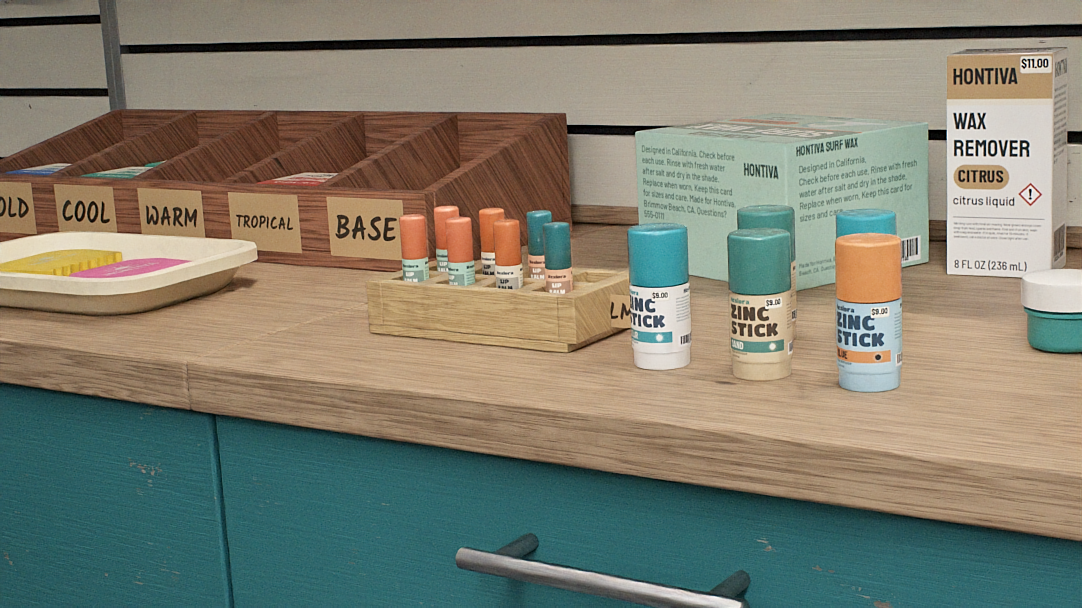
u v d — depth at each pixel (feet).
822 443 2.529
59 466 3.649
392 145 4.453
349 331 3.456
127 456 3.516
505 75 4.742
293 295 3.870
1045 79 3.512
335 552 3.232
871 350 2.759
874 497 2.497
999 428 2.539
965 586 2.509
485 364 3.113
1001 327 3.186
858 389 2.784
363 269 4.142
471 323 3.277
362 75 5.031
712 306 3.509
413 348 3.273
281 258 4.289
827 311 3.403
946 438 2.503
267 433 3.269
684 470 2.676
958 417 2.608
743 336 2.883
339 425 3.077
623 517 2.834
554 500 2.909
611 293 3.244
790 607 2.686
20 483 3.738
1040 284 2.940
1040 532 2.364
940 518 2.445
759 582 2.709
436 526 3.073
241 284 4.041
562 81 4.640
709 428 2.636
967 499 2.415
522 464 2.932
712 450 2.639
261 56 5.242
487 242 3.418
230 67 5.325
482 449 2.899
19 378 3.570
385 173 4.397
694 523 2.756
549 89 4.669
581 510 2.880
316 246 4.213
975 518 2.414
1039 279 2.973
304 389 3.108
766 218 3.093
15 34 5.862
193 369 3.264
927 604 2.550
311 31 5.107
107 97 5.671
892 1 4.065
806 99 4.243
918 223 3.812
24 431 3.692
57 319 3.740
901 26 4.065
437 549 3.084
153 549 3.530
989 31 3.984
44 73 5.819
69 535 3.678
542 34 4.645
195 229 4.439
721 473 2.638
